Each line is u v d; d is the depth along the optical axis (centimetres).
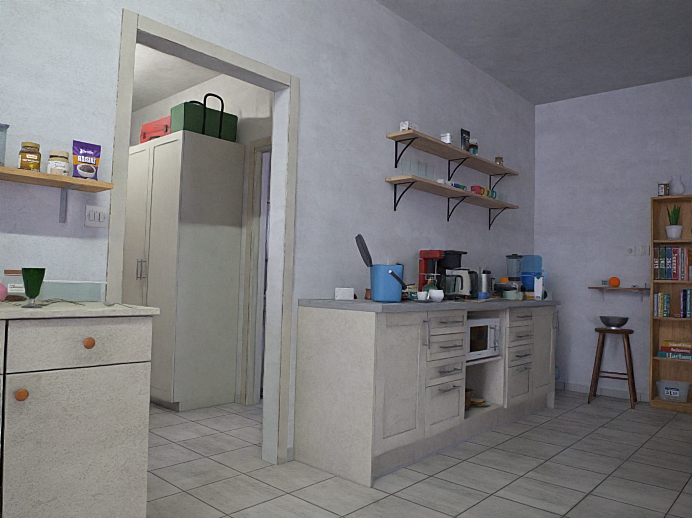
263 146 417.7
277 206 295.3
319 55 312.4
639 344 470.4
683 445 333.8
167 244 399.0
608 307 490.2
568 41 400.5
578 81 478.7
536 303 396.2
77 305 173.5
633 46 403.0
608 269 492.1
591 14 358.2
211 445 313.8
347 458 266.5
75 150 201.5
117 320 164.8
